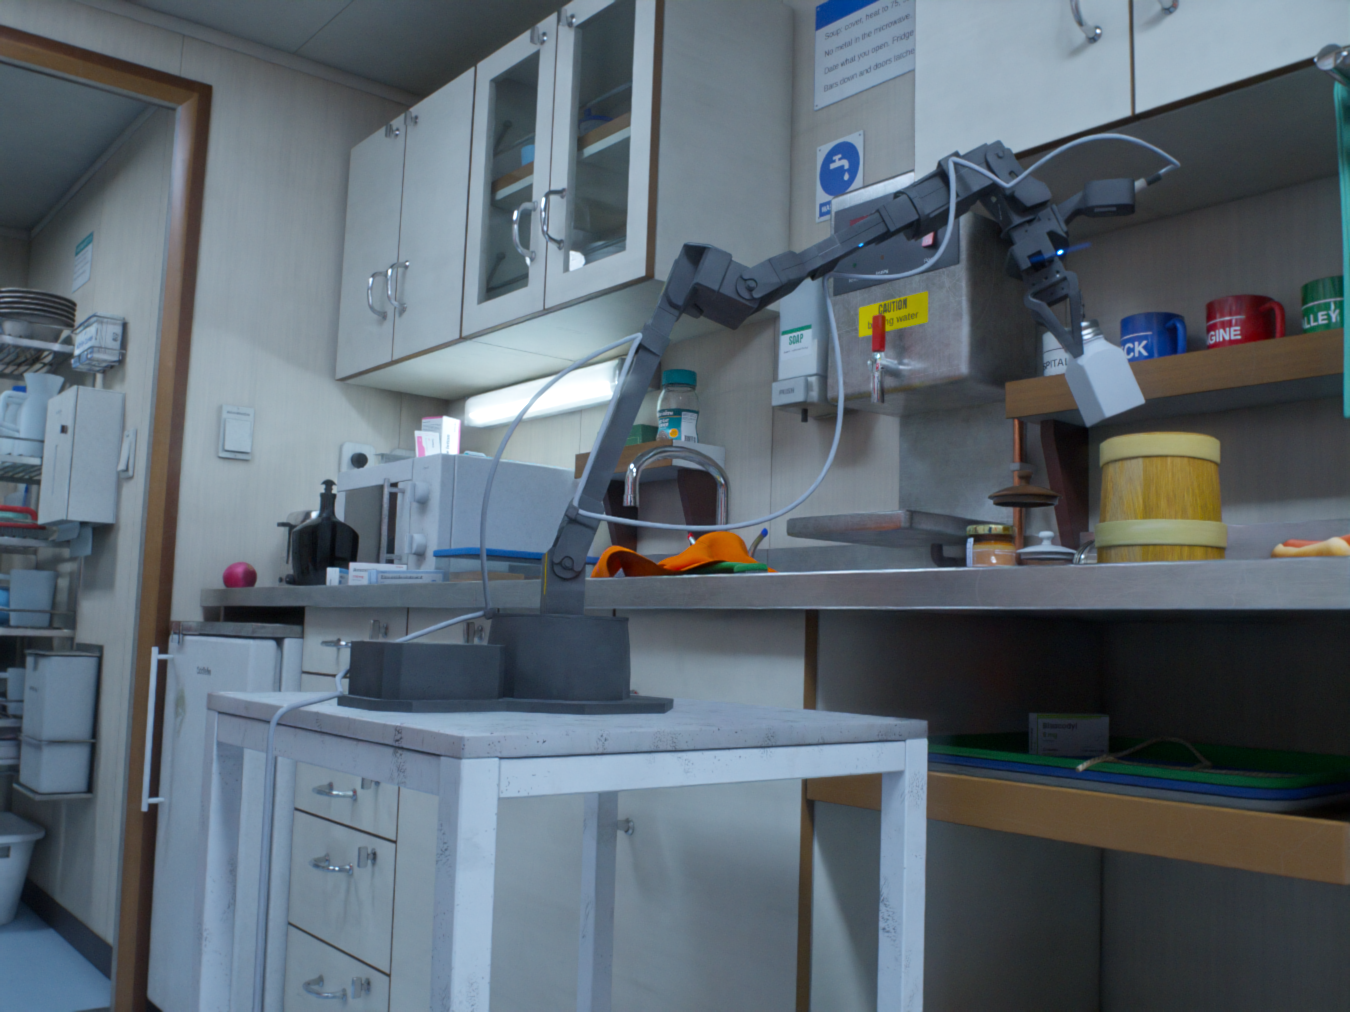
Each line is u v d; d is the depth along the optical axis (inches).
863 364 71.43
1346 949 54.06
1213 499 39.79
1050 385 62.81
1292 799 38.54
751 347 88.95
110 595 121.29
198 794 94.26
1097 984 62.80
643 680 58.89
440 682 38.96
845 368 72.52
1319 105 50.22
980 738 54.51
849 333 72.52
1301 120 51.74
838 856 51.21
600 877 54.37
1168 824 37.97
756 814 52.10
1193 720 60.74
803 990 49.58
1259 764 49.87
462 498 90.58
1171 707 61.71
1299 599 34.35
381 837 78.80
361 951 79.13
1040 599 40.99
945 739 52.98
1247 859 35.95
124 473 119.67
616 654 42.45
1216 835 36.75
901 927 41.21
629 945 57.90
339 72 117.90
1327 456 56.81
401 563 93.00
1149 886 61.68
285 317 113.36
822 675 51.23
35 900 134.15
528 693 41.35
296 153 114.92
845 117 83.59
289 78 114.86
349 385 117.04
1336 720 55.40
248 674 88.33
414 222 104.96
